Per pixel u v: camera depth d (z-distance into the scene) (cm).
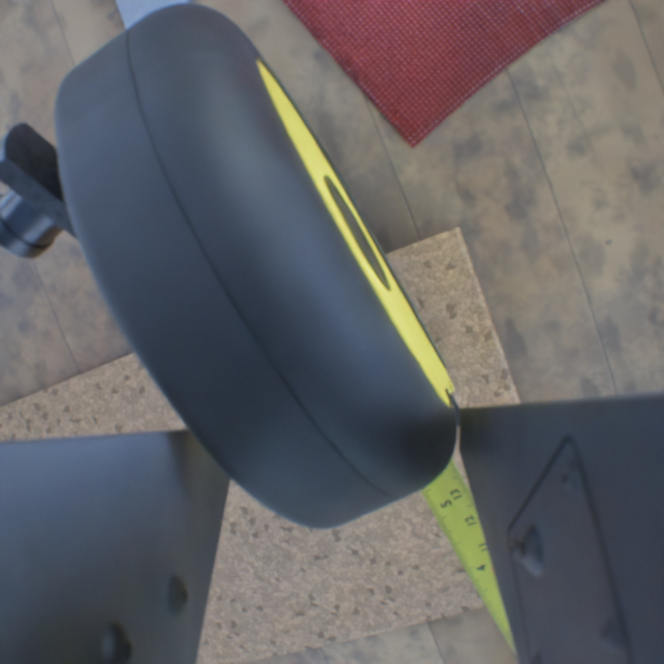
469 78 15.9
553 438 5.8
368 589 18.9
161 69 7.6
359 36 16.0
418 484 9.5
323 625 19.4
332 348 7.4
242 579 19.5
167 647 6.9
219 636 20.1
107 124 7.6
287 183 7.3
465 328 16.8
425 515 18.1
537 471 6.4
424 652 19.6
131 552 6.3
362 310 7.6
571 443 5.2
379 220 17.0
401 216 16.9
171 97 7.3
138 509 6.6
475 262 16.9
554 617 5.9
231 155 7.0
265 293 7.1
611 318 16.6
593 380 17.0
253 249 7.0
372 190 16.9
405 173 16.7
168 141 7.1
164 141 7.2
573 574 5.3
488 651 19.2
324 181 10.8
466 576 18.3
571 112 15.7
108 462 6.0
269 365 7.4
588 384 17.1
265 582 19.4
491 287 17.0
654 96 15.3
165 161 7.1
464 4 15.5
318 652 20.2
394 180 16.8
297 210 7.2
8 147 8.5
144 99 7.5
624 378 16.9
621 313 16.5
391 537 18.4
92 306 18.8
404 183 16.7
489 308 17.1
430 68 16.0
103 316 18.9
